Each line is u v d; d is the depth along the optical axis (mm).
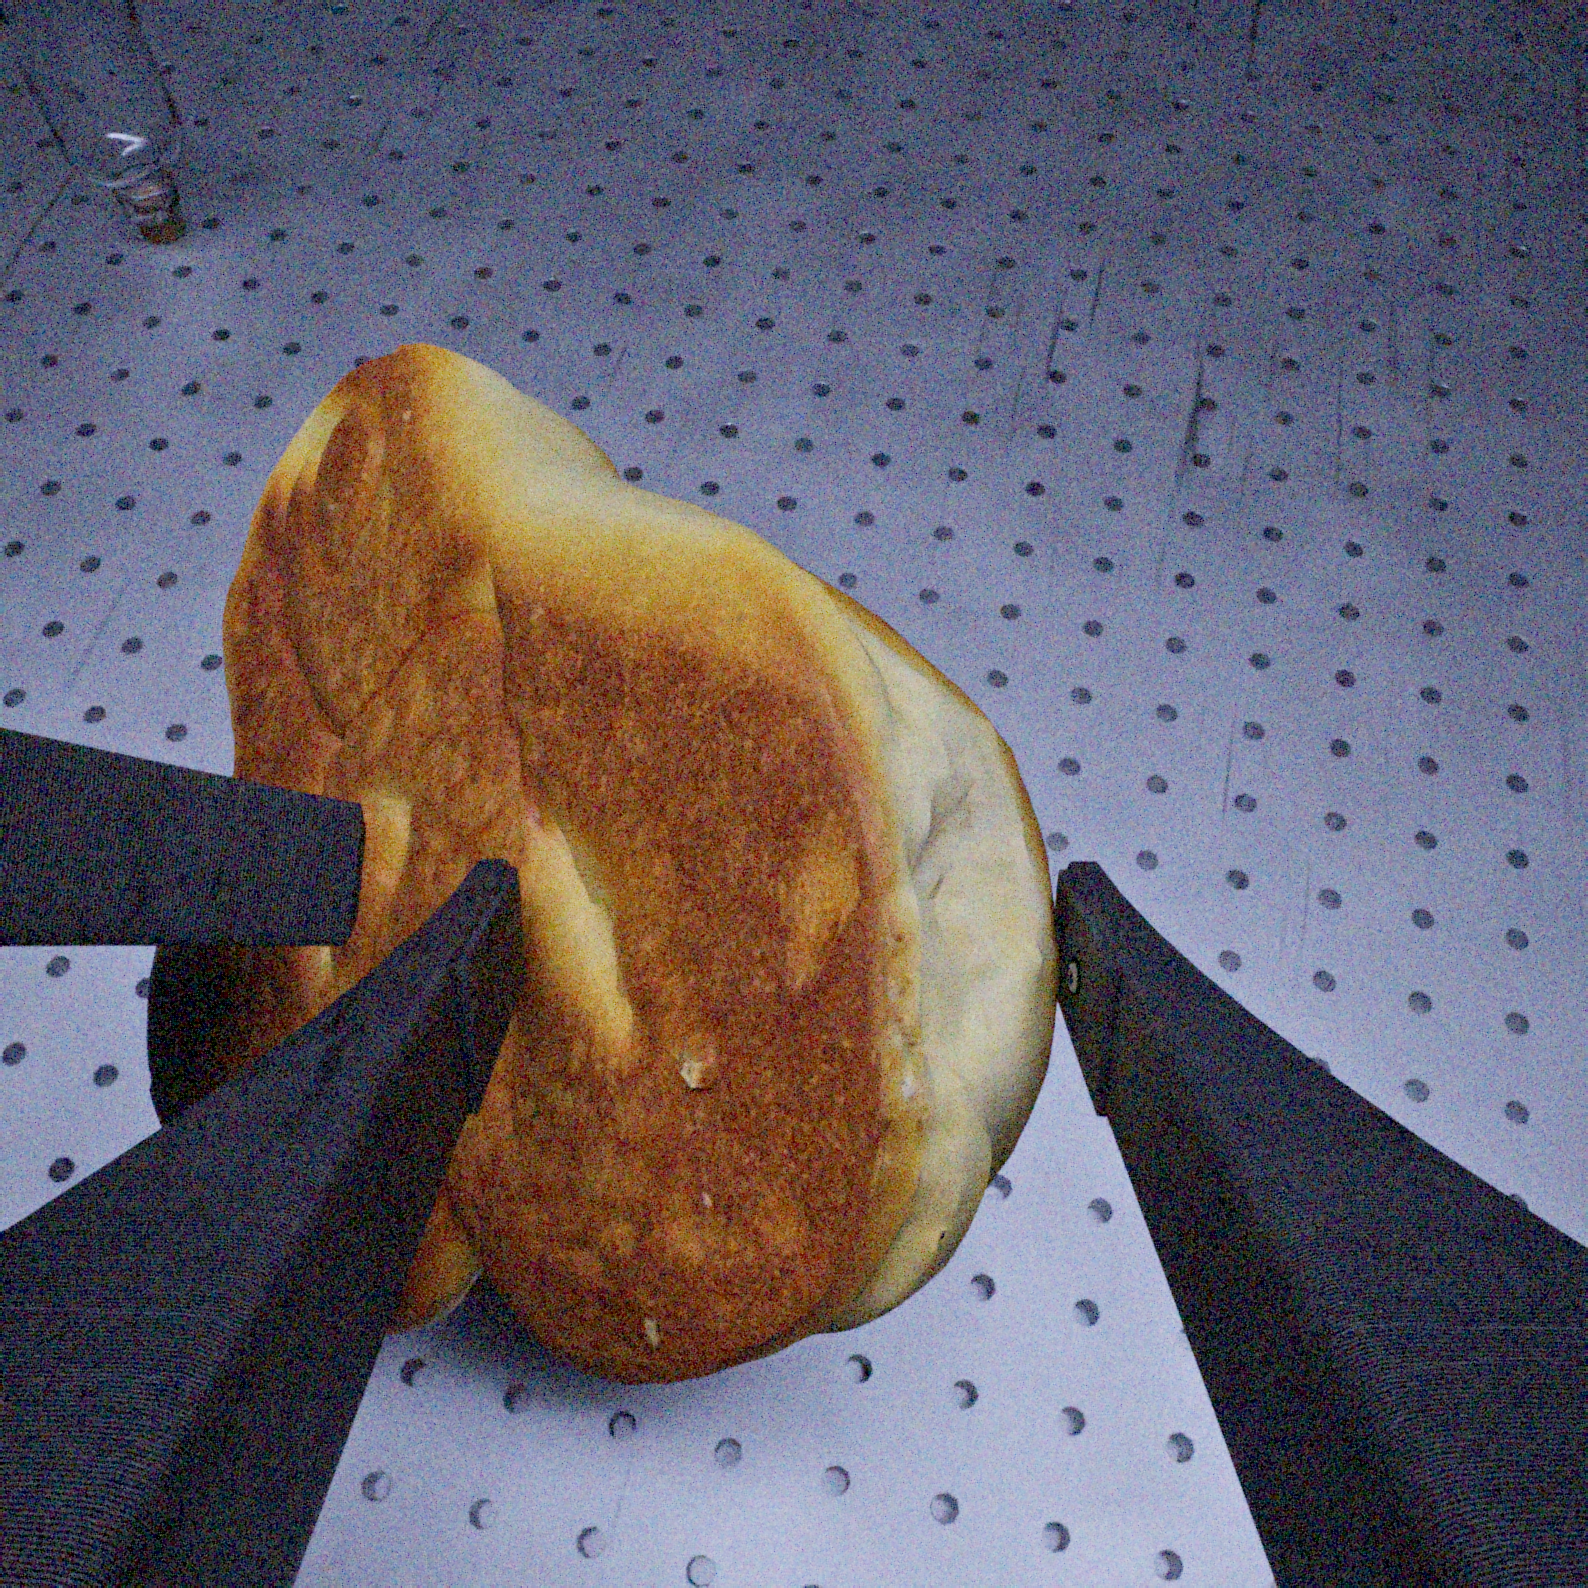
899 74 548
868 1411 331
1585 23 569
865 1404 331
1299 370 481
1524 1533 70
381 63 552
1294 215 516
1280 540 448
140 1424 77
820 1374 334
